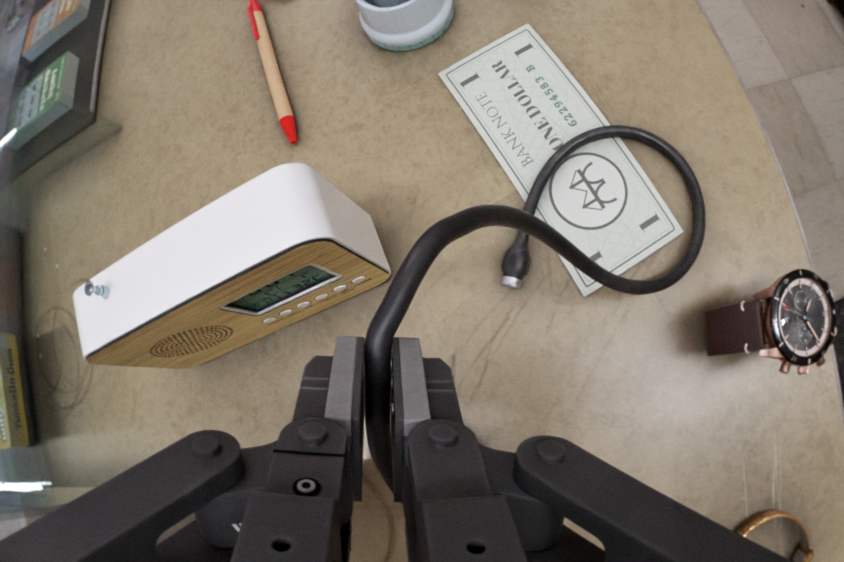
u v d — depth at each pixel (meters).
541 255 0.279
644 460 0.248
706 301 0.255
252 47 0.349
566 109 0.288
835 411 0.223
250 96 0.340
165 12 0.384
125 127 0.368
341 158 0.315
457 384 0.277
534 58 0.298
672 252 0.263
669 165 0.271
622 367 0.259
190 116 0.351
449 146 0.301
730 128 0.266
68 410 0.336
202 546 0.081
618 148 0.278
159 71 0.370
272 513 0.064
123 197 0.354
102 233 0.354
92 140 0.376
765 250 0.250
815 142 1.076
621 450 0.252
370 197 0.306
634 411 0.254
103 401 0.328
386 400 0.127
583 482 0.079
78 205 0.367
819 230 1.043
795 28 1.130
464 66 0.307
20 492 0.341
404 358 0.119
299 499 0.067
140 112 0.366
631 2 0.292
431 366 0.124
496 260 0.284
